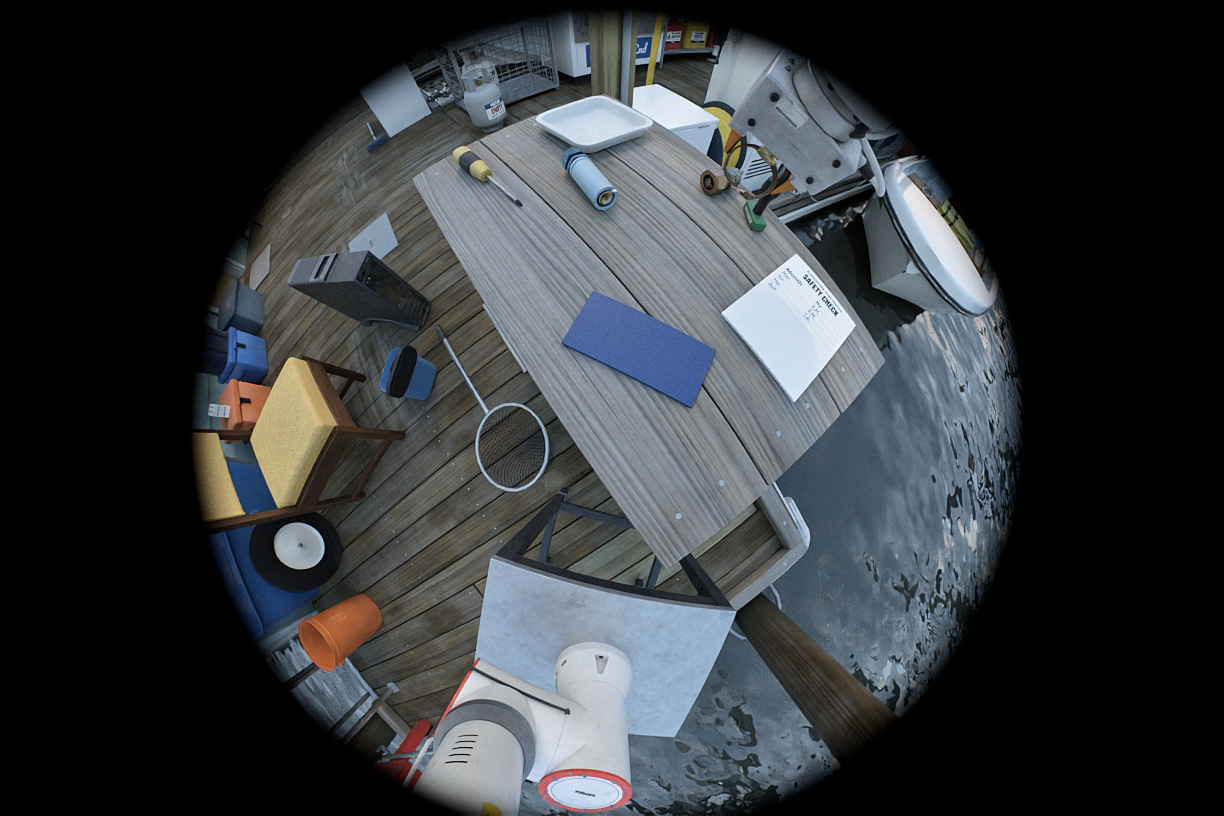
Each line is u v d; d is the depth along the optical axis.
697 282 0.271
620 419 0.255
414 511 1.056
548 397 0.257
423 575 1.026
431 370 1.058
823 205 1.353
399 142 1.338
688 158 0.294
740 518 1.062
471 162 0.264
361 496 1.026
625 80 0.363
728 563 1.041
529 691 0.232
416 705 0.931
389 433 0.972
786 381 0.256
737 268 0.273
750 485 0.249
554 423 1.098
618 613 0.370
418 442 1.088
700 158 0.295
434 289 1.164
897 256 0.954
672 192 0.285
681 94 1.385
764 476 0.251
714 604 0.391
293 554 0.735
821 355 0.259
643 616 0.370
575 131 0.296
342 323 1.154
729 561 1.042
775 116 0.098
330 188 1.304
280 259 1.233
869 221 1.167
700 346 0.257
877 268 1.199
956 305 0.767
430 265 1.180
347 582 1.007
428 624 0.998
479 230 0.278
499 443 1.089
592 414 0.256
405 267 1.181
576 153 0.254
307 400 0.643
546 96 1.374
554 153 0.294
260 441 0.621
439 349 1.130
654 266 0.272
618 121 0.300
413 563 1.031
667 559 0.242
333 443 0.703
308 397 0.651
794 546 0.983
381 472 1.072
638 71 1.416
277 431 0.622
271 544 0.649
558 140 0.298
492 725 0.154
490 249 0.275
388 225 1.218
